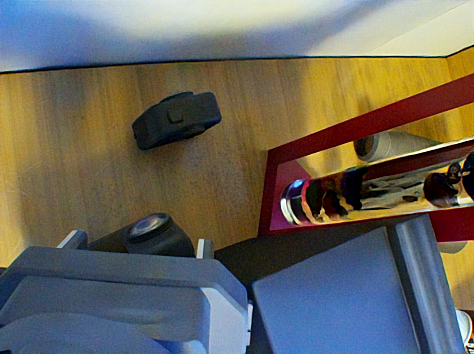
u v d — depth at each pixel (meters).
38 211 0.413
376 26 0.502
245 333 0.224
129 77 0.466
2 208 0.399
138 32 0.403
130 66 0.468
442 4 0.462
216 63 0.511
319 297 0.277
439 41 0.598
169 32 0.418
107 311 0.191
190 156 0.484
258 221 0.507
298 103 0.550
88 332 0.146
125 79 0.464
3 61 0.394
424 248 0.293
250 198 0.507
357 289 0.289
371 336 0.288
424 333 0.297
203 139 0.492
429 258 0.293
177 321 0.189
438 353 0.293
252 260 0.339
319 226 0.412
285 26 0.458
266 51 0.524
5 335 0.147
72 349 0.135
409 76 0.637
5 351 0.137
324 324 0.275
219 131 0.501
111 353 0.141
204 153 0.491
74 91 0.441
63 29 0.362
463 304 0.627
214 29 0.432
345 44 0.549
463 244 0.571
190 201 0.477
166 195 0.467
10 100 0.414
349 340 0.281
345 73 0.587
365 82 0.600
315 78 0.566
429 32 0.552
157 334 0.180
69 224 0.423
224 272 0.232
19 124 0.415
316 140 0.445
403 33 0.543
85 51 0.418
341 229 0.350
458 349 0.291
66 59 0.427
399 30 0.528
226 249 0.460
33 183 0.414
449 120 0.661
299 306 0.270
